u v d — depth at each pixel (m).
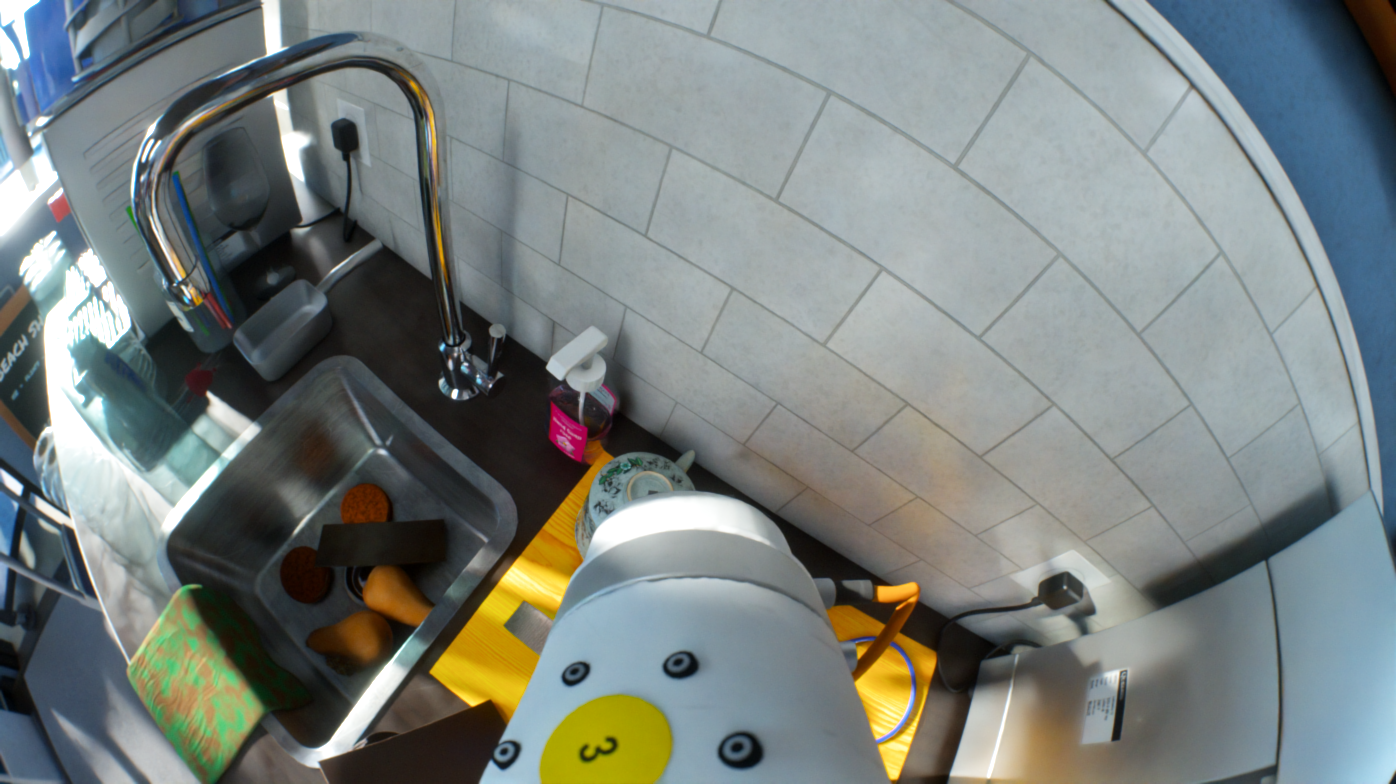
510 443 0.433
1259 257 0.098
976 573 0.376
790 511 0.458
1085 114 0.130
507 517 0.389
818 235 0.253
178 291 0.117
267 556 0.400
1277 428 0.123
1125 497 0.234
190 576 0.248
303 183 0.549
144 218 0.083
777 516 0.474
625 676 0.063
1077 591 0.292
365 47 0.141
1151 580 0.255
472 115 0.307
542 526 0.397
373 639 0.363
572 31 0.225
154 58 0.133
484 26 0.242
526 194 0.342
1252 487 0.152
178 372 0.319
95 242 0.169
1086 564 0.291
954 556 0.377
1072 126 0.138
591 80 0.246
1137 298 0.164
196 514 0.272
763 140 0.229
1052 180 0.161
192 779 0.374
